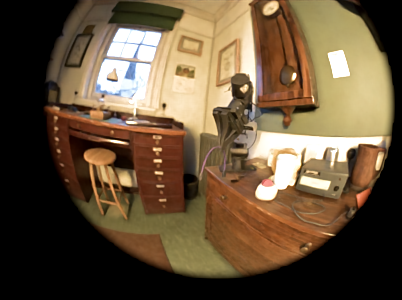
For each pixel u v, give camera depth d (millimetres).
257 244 185
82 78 717
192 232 551
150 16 1208
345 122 315
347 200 97
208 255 294
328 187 186
